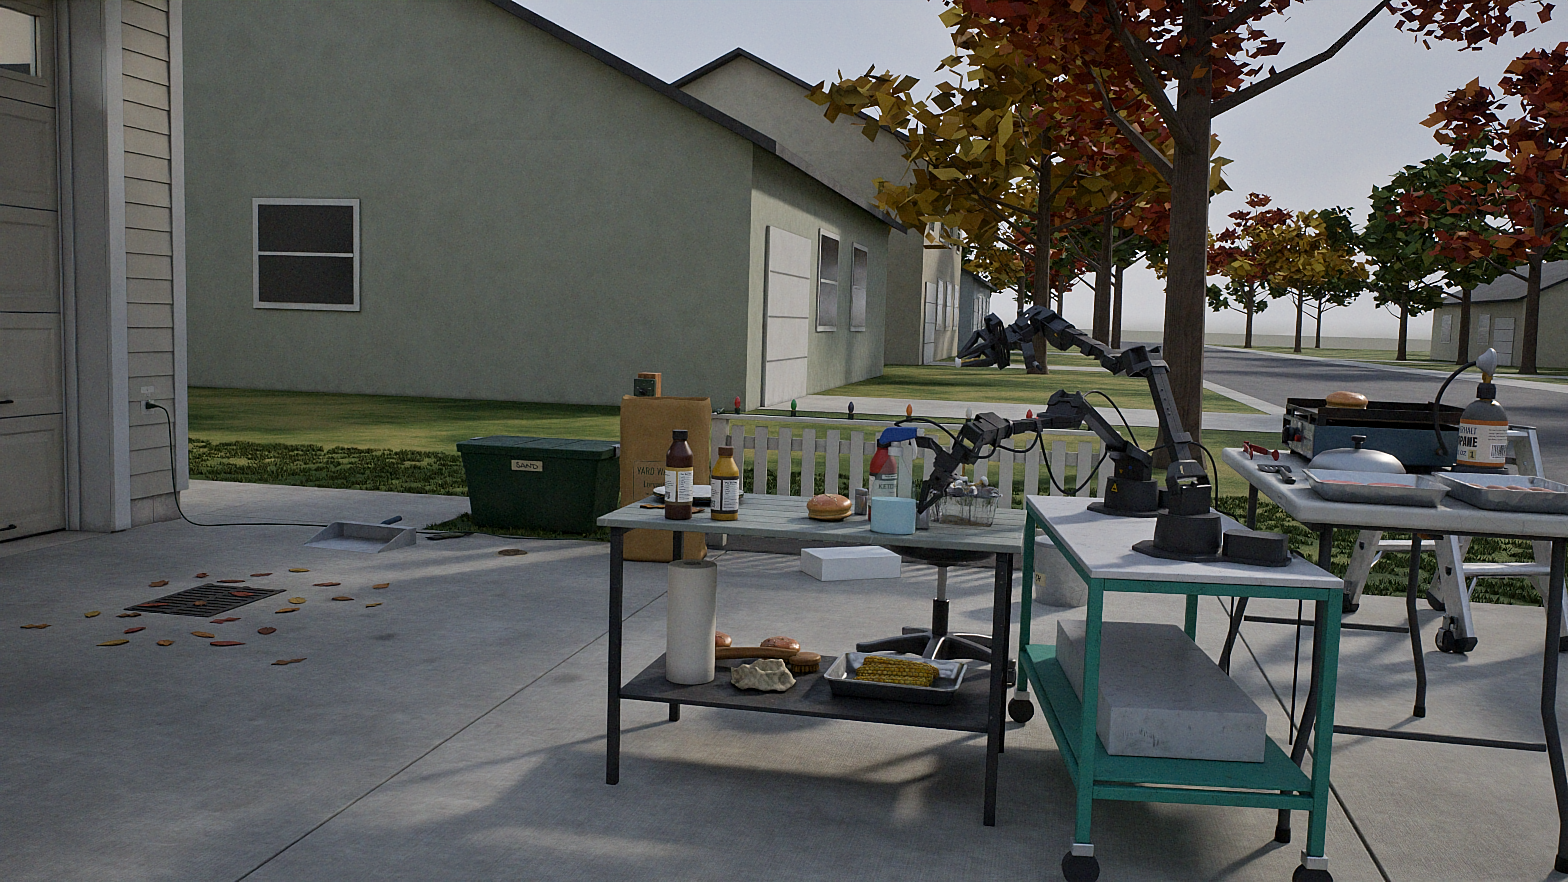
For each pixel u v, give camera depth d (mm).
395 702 3488
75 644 3971
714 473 2872
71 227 5756
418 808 2753
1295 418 3480
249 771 2940
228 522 6258
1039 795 2944
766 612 4695
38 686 3532
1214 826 2791
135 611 4415
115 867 2422
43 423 5735
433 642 4127
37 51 5611
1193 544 2548
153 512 6164
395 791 2846
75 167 5742
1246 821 2825
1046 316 2904
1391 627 3633
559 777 2963
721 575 5343
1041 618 4736
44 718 3265
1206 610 4959
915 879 2478
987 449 5813
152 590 4742
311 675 3717
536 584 5054
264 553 5510
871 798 2893
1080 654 2970
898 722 2789
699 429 5541
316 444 9683
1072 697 2972
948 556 3761
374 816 2703
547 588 4987
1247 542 2516
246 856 2488
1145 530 2894
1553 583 2591
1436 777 3148
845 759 3145
